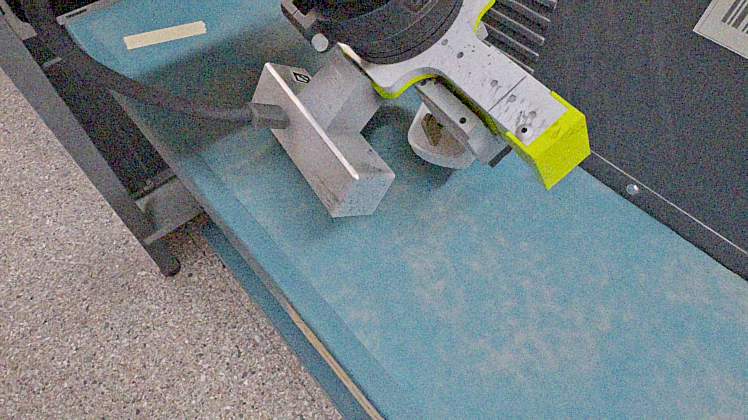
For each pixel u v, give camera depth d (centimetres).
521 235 29.6
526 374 24.8
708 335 26.0
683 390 24.4
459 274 28.0
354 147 21.4
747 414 23.7
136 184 77.3
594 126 29.8
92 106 64.1
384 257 28.7
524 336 25.9
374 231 29.7
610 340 25.8
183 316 82.1
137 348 78.9
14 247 89.6
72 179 98.8
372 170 20.5
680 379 24.7
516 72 17.3
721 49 22.1
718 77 22.8
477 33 20.1
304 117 21.9
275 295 31.0
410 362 25.1
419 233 29.6
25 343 79.3
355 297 27.2
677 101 25.0
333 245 29.1
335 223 30.0
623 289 27.5
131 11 42.6
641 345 25.7
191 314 82.3
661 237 29.5
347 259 28.6
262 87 24.4
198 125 34.7
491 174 32.3
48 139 105.0
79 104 62.7
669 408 23.9
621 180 30.4
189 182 33.5
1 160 101.6
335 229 29.8
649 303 27.0
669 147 26.7
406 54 19.3
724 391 24.4
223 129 34.5
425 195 31.3
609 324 26.3
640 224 30.0
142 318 81.9
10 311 82.5
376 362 25.2
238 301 83.7
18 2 82.7
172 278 86.2
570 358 25.3
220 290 84.9
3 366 77.2
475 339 25.8
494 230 29.8
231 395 74.8
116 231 91.7
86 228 92.1
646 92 26.0
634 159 28.9
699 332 26.1
